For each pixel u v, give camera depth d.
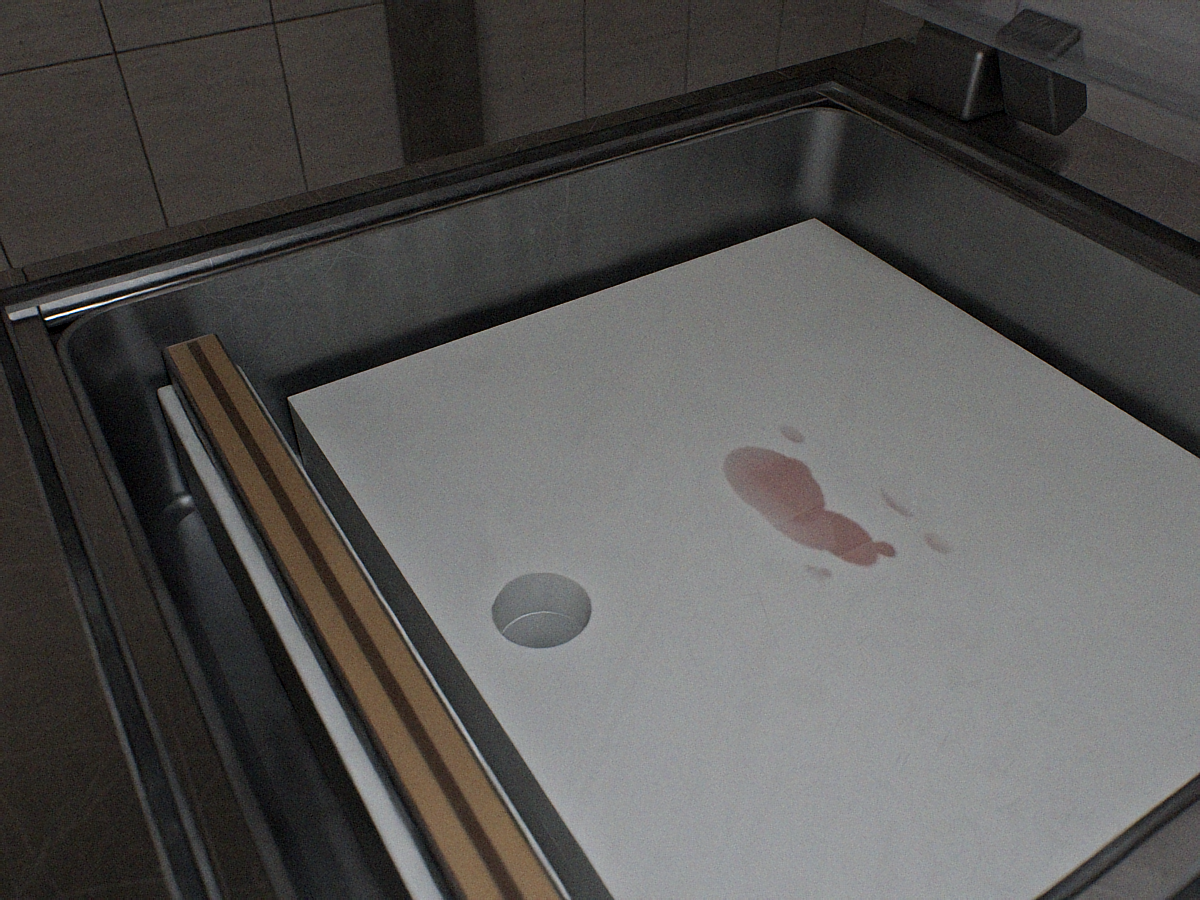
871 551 0.312
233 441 0.293
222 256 0.346
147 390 0.347
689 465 0.342
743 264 0.437
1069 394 0.371
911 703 0.272
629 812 0.249
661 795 0.252
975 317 0.415
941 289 0.425
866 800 0.251
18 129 1.288
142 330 0.335
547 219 0.397
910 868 0.238
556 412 0.363
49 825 0.193
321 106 1.478
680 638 0.288
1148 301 0.348
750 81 0.459
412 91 1.505
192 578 0.353
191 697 0.215
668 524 0.321
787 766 0.258
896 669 0.280
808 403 0.367
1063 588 0.302
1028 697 0.274
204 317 0.344
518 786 0.275
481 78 1.588
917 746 0.263
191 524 0.372
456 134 1.583
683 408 0.364
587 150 0.403
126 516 0.255
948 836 0.244
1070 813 0.249
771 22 1.829
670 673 0.279
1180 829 0.193
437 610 0.296
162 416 0.356
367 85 1.497
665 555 0.312
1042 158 0.402
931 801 0.251
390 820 0.228
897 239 0.437
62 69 1.277
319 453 0.353
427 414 0.362
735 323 0.404
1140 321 0.353
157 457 0.363
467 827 0.205
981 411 0.363
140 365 0.341
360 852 0.279
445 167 0.395
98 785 0.199
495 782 0.235
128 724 0.203
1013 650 0.285
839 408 0.365
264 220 0.352
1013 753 0.261
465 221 0.378
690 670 0.280
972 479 0.337
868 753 0.261
